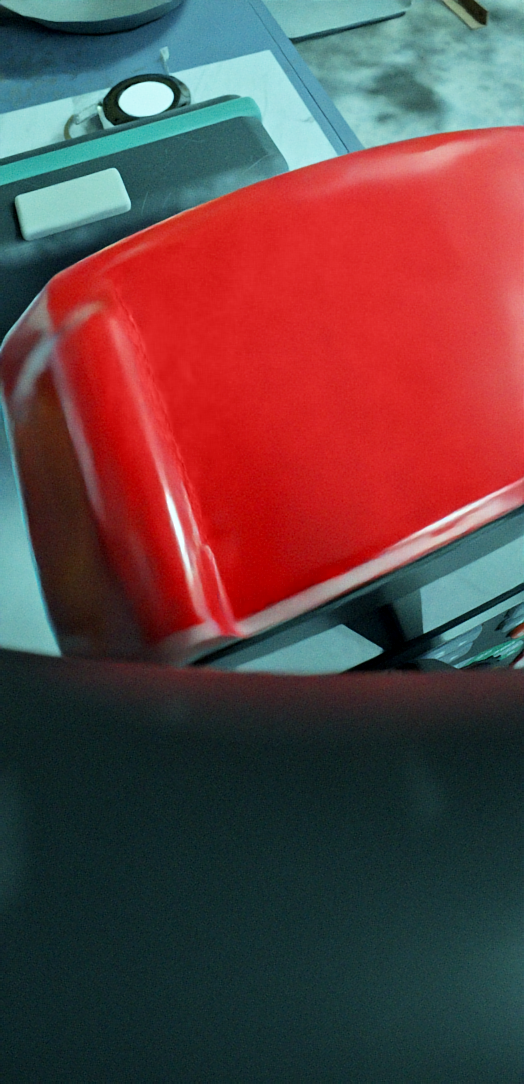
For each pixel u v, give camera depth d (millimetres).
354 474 62
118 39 459
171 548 55
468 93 1854
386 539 58
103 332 73
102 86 421
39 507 67
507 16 2137
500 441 64
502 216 87
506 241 84
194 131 267
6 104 407
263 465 63
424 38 2052
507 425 65
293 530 59
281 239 84
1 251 222
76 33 463
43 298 85
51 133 385
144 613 52
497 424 65
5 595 199
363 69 1941
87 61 440
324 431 65
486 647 116
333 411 67
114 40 458
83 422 66
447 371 69
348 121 1776
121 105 378
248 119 273
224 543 58
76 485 62
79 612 57
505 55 1983
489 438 64
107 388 67
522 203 89
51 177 247
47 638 189
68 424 67
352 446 64
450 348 71
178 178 248
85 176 244
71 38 460
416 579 65
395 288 78
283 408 67
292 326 75
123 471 61
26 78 427
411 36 2061
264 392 69
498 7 2177
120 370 69
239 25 470
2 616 193
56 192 238
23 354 82
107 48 451
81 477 62
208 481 62
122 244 88
